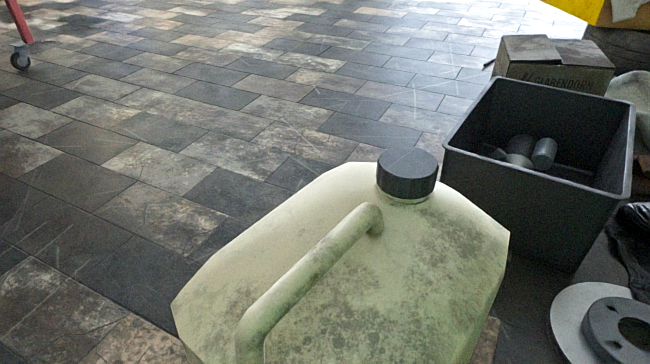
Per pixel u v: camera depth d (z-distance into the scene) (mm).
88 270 799
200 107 1372
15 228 899
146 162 1105
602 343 613
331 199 416
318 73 1599
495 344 662
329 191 428
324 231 384
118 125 1277
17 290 761
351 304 325
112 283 772
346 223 335
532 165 942
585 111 969
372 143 1170
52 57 1784
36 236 878
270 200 967
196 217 921
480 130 1086
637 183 973
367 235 375
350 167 476
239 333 270
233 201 966
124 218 922
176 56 1776
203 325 325
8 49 1876
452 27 2061
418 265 347
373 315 317
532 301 728
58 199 980
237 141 1189
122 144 1183
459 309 328
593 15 1501
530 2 2438
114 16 2321
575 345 636
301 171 1062
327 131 1229
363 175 442
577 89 1056
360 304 325
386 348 298
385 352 296
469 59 1697
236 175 1051
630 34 1437
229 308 334
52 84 1544
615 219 896
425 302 323
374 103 1378
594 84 1039
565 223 726
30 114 1345
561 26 2044
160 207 951
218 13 2346
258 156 1123
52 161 1115
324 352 299
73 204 964
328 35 1987
